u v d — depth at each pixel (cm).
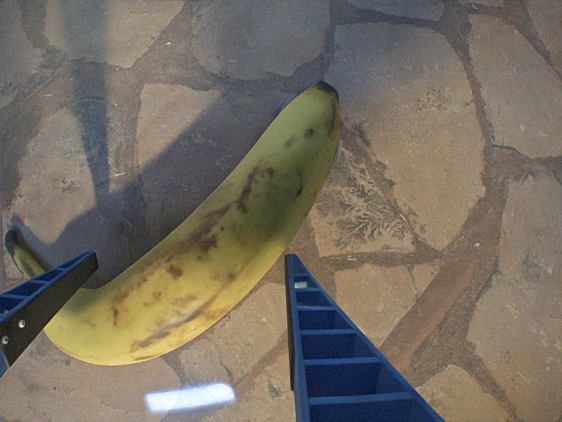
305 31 18.0
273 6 18.3
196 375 15.4
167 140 17.2
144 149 17.2
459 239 16.2
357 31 18.0
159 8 18.5
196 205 16.7
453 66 17.6
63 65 18.1
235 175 13.5
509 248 16.1
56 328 13.1
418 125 17.1
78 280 13.1
